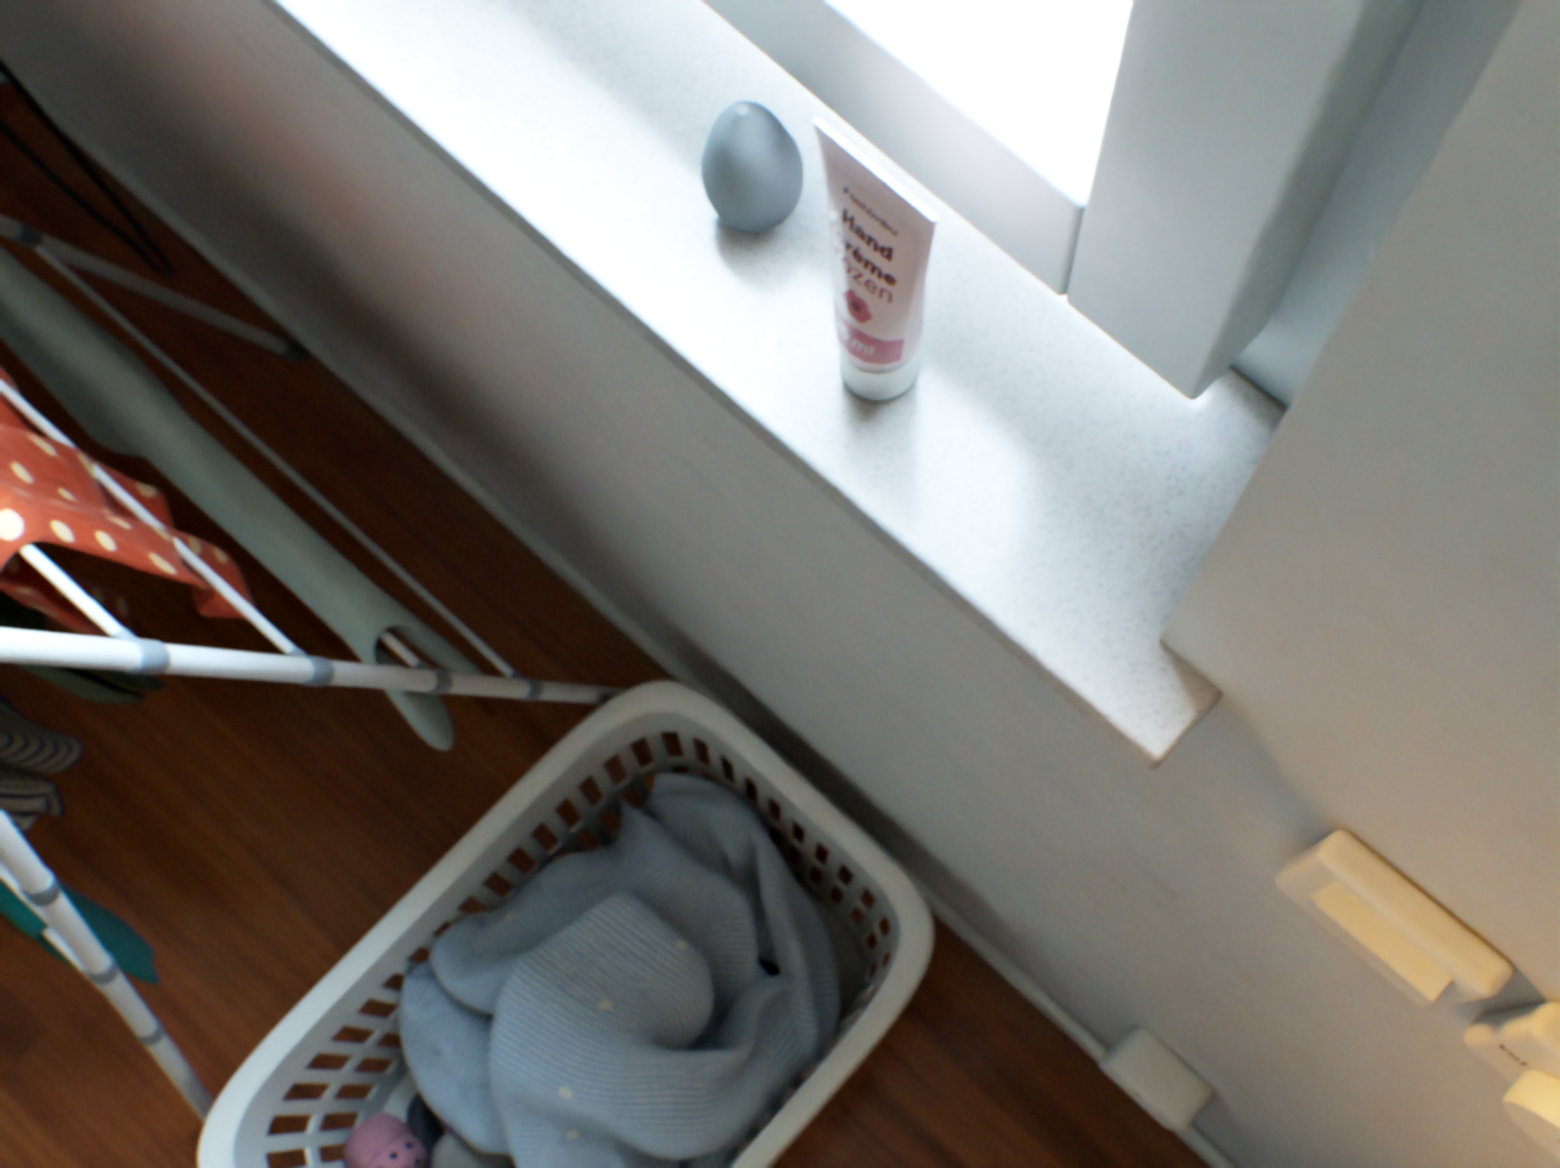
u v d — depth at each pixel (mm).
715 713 1478
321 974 1700
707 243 640
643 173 648
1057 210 536
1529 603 395
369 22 667
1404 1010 742
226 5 908
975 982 1671
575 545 1597
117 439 1529
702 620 1371
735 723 1476
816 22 561
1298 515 443
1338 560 446
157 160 1628
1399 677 476
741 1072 1425
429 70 661
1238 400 615
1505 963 593
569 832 1581
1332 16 384
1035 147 531
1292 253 516
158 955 1711
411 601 1794
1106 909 1061
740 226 623
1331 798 595
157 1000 1700
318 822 1738
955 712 934
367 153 932
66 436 1853
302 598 1244
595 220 644
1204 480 608
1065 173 528
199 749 1762
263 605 1799
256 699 1773
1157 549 603
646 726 1511
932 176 582
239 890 1724
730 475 887
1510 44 271
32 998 1706
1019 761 912
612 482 1172
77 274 1900
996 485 611
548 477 1379
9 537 898
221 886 1726
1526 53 271
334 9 669
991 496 610
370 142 906
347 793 1745
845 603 923
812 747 1482
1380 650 471
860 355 588
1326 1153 1167
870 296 554
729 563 1085
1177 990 1100
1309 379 387
